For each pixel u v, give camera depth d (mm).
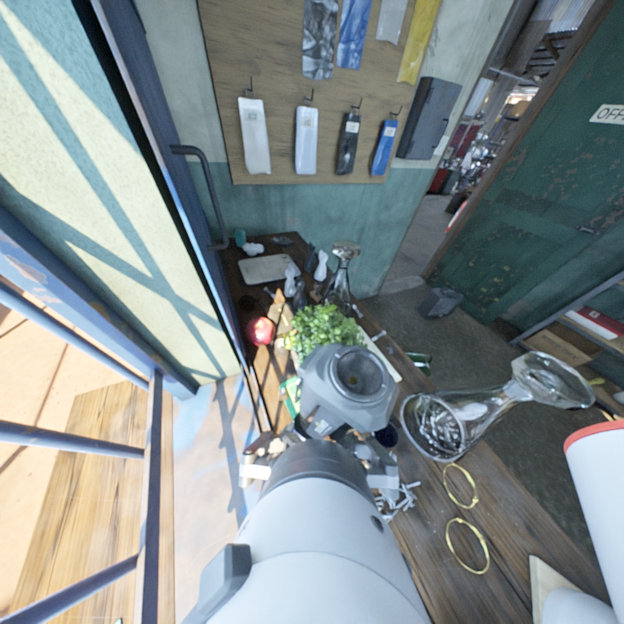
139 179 165
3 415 1142
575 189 1342
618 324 1458
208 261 280
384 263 1885
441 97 958
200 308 286
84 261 189
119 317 239
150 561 185
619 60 1091
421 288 2458
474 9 836
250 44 649
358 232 1460
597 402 1598
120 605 242
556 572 288
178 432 370
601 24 1102
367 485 109
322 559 51
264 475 153
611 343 1414
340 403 100
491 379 1646
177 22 576
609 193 1237
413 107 991
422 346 1816
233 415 399
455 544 307
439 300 1875
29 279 162
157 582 186
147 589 173
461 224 2035
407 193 1394
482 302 2044
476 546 308
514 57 5660
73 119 131
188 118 716
